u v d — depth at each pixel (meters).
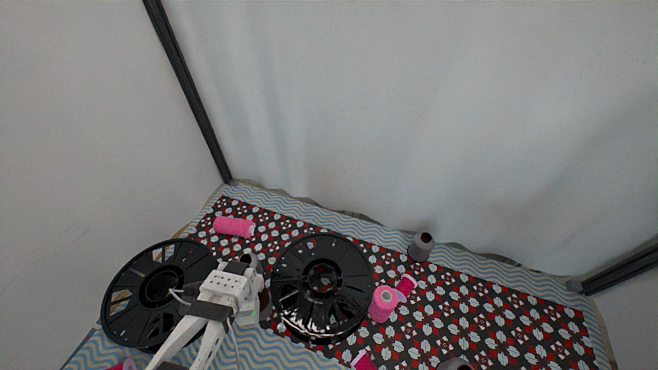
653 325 0.412
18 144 0.333
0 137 0.316
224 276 0.337
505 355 0.459
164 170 0.542
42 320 0.410
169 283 0.525
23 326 0.387
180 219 0.629
